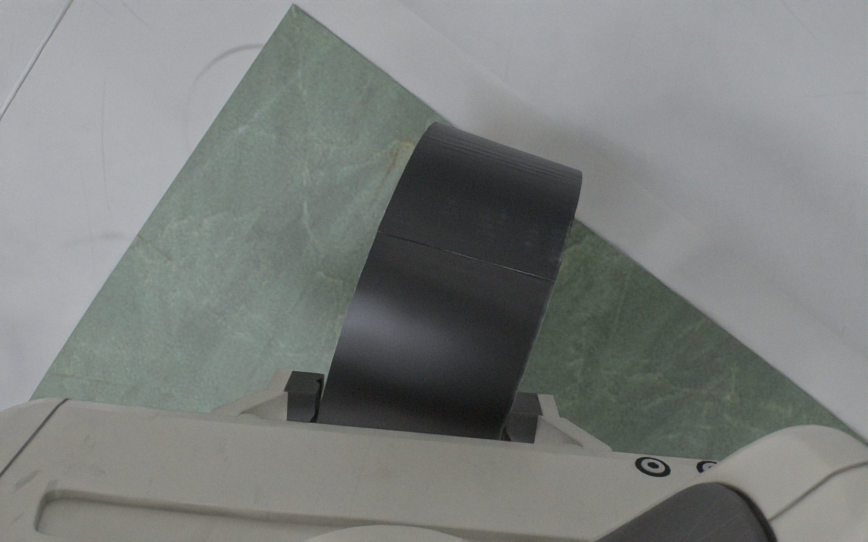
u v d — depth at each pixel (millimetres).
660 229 314
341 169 324
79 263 342
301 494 161
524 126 315
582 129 313
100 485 157
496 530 155
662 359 318
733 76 305
